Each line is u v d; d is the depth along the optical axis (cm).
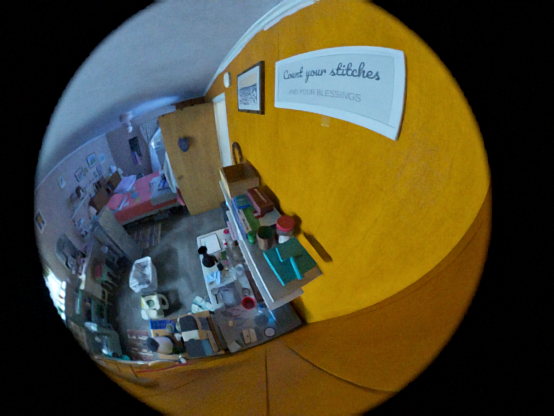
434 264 9.9
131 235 223.2
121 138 233.2
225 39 35.0
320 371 10.1
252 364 27.9
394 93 9.8
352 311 33.4
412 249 15.4
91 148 137.0
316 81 22.5
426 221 12.3
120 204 212.0
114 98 46.6
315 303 58.6
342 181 30.1
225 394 8.2
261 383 12.2
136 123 238.7
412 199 14.8
